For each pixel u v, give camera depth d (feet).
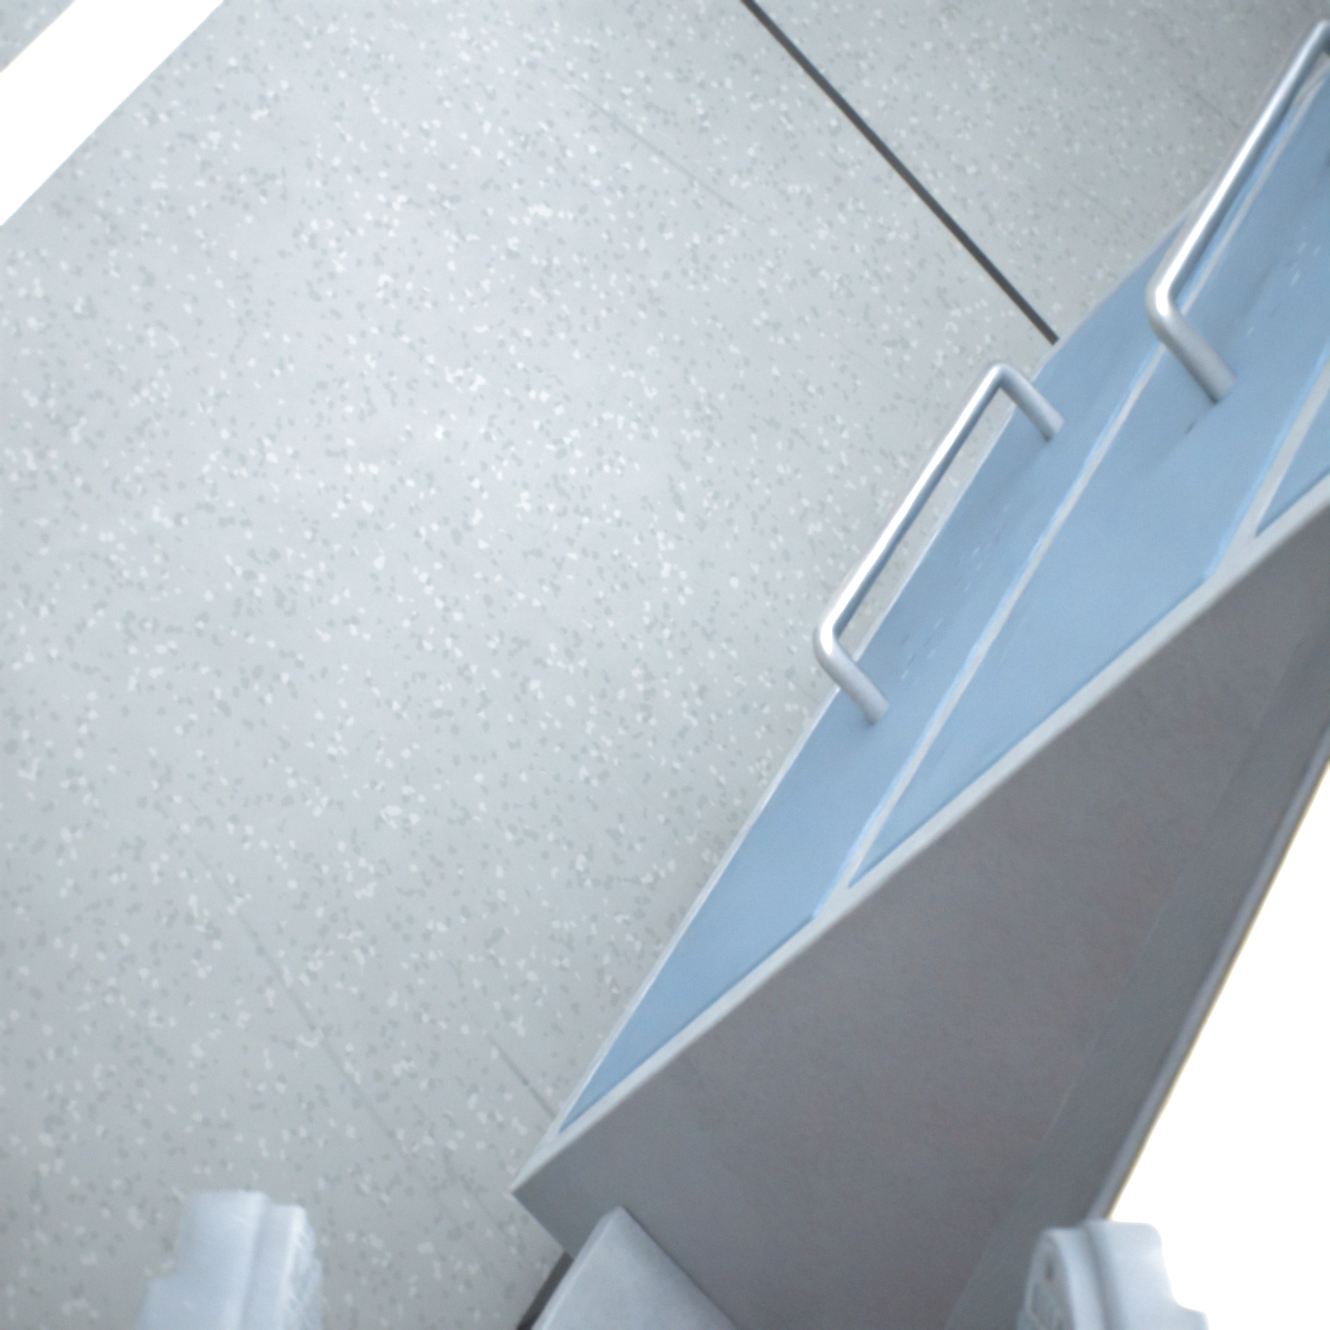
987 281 5.538
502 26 5.203
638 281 5.140
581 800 4.708
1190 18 6.101
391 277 4.896
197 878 4.343
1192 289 4.124
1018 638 3.463
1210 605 2.732
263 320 4.746
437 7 5.149
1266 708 1.663
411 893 4.505
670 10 5.407
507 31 5.205
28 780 4.268
